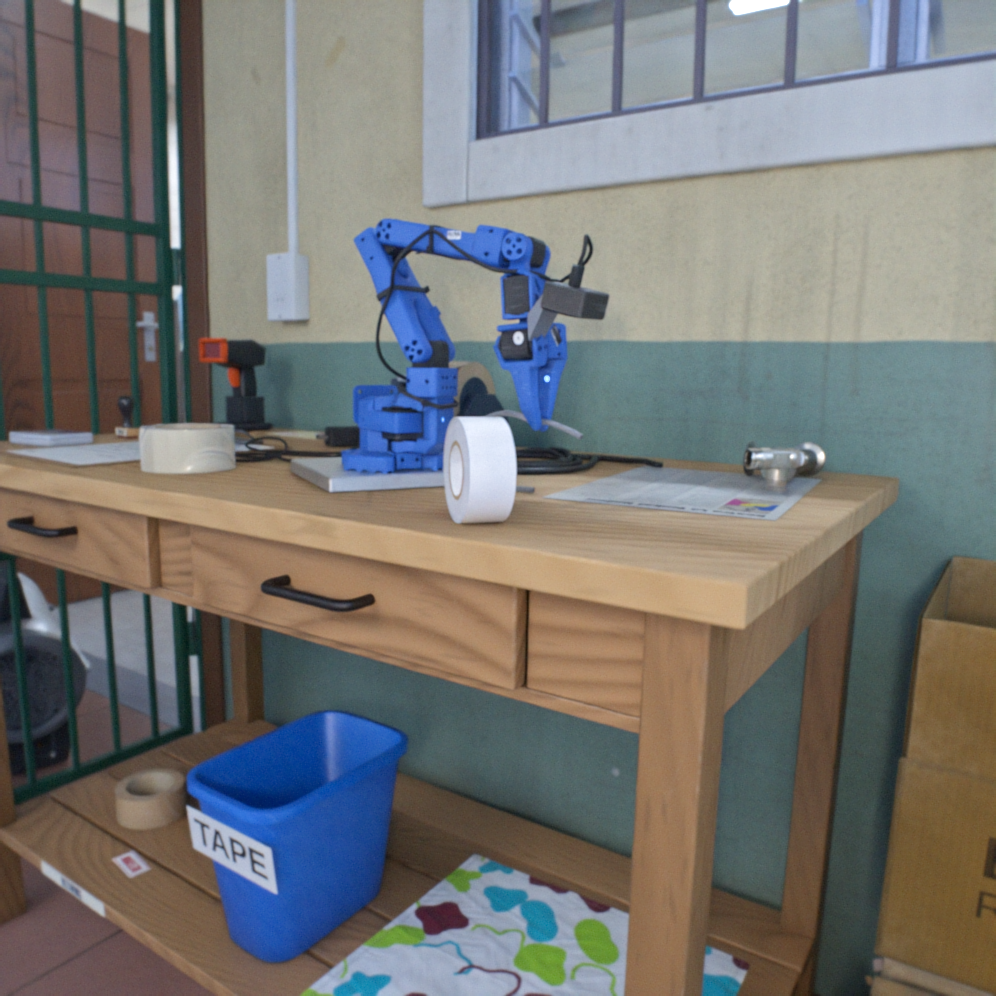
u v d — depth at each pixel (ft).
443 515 2.165
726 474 3.097
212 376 5.522
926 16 3.091
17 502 3.245
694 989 1.874
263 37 4.866
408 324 2.516
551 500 2.438
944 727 2.219
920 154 3.018
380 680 4.978
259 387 5.265
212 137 5.232
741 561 1.691
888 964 2.396
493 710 4.512
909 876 2.323
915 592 3.225
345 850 3.254
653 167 3.546
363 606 2.141
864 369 3.230
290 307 4.823
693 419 3.659
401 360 4.569
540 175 3.862
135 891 3.510
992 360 2.974
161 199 5.409
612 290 3.801
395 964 3.112
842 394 3.290
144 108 9.599
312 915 3.159
